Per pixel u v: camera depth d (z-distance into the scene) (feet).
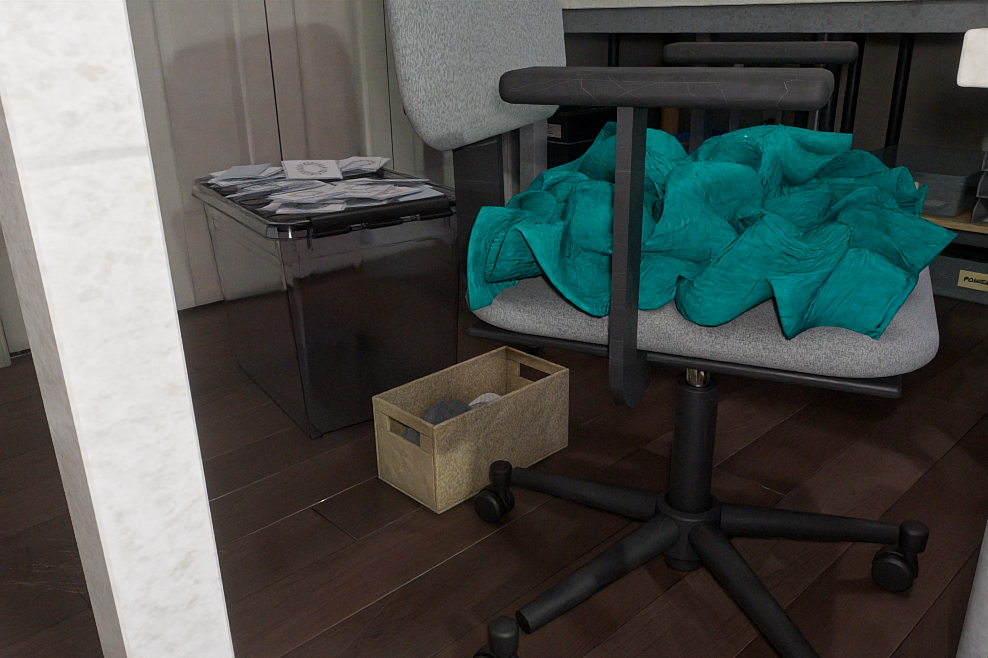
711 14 4.354
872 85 8.877
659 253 2.431
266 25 6.907
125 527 0.964
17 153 0.793
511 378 4.939
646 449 4.721
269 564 3.789
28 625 3.434
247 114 6.996
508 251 2.346
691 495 3.296
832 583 3.588
